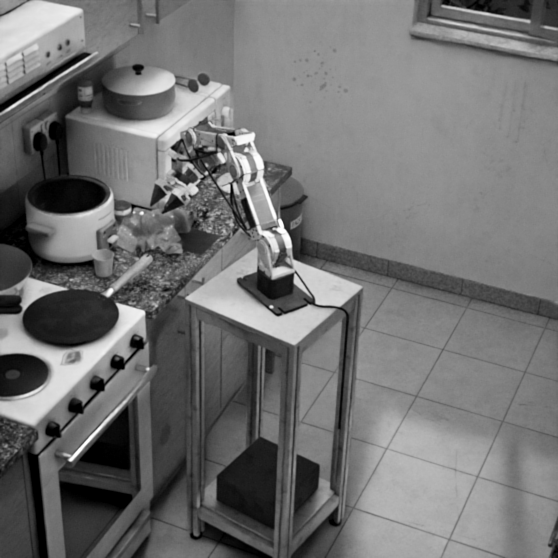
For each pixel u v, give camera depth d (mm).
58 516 3104
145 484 3586
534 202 4704
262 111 5017
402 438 4246
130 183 3738
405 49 4613
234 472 3696
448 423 4325
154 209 3751
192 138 3421
